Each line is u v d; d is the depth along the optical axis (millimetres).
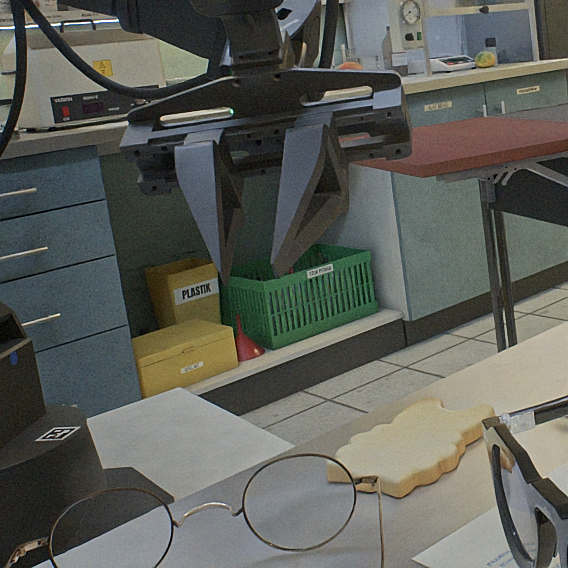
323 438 466
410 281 3168
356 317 3169
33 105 2477
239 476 434
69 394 2364
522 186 1846
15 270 2262
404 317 3209
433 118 3219
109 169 3001
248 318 3012
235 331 3088
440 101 3239
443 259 3274
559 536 287
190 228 3208
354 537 369
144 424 870
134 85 2630
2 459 615
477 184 3382
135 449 815
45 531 618
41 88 2453
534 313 3467
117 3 577
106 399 2433
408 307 3183
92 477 660
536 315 3439
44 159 2302
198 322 2889
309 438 2565
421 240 3198
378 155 510
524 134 1580
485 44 3674
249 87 501
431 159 1387
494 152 1394
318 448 455
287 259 443
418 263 3191
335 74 501
